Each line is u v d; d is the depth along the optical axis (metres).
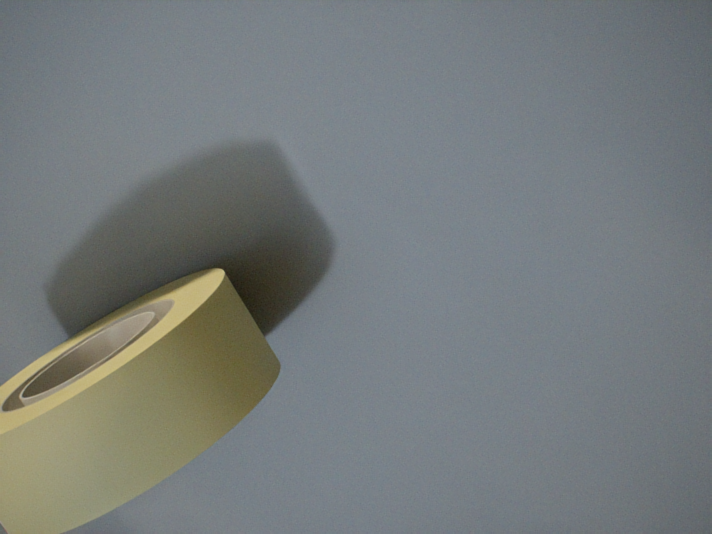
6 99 0.291
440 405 0.292
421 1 0.266
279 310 0.293
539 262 0.277
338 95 0.275
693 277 0.272
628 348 0.279
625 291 0.275
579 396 0.285
